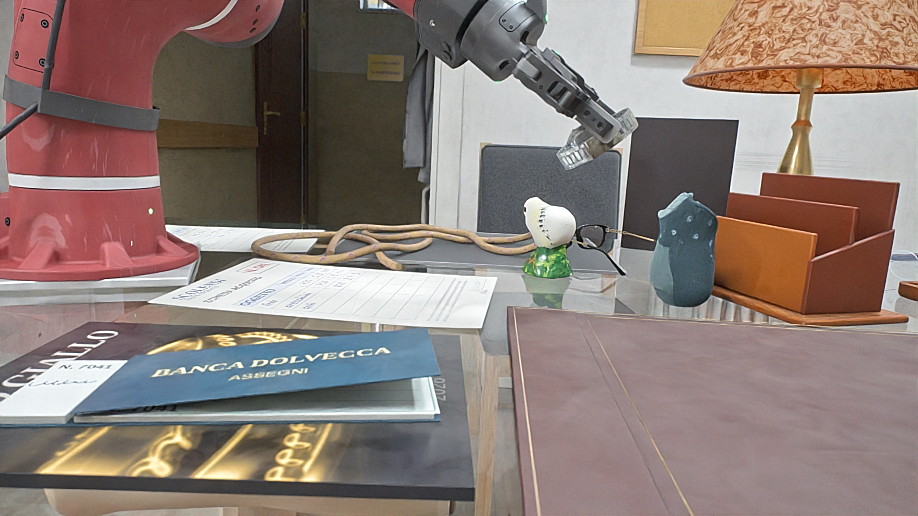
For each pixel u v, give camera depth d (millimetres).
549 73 523
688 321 544
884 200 589
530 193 1787
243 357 359
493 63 570
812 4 771
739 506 259
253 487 259
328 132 5114
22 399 313
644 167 939
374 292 615
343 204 5222
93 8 535
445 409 336
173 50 2632
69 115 556
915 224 2003
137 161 614
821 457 305
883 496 272
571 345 454
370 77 5016
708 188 909
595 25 1920
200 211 2977
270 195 4008
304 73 4620
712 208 911
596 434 313
